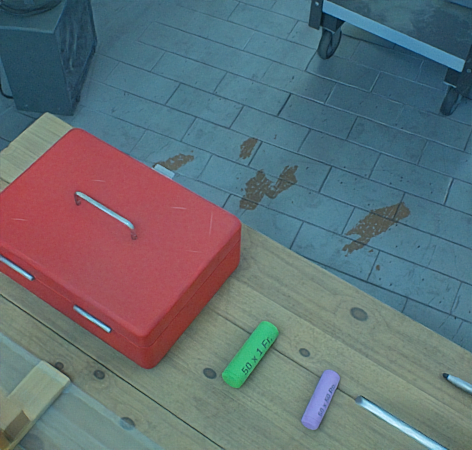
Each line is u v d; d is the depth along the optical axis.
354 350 0.842
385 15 2.031
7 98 2.119
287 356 0.839
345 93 2.141
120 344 0.806
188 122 2.073
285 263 0.906
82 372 0.824
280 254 0.914
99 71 2.184
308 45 2.254
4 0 1.902
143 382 0.818
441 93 2.144
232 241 0.832
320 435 0.786
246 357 0.810
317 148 2.023
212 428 0.789
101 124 2.066
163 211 0.838
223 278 0.870
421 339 0.850
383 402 0.807
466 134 2.055
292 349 0.842
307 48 2.247
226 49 2.242
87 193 0.852
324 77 2.178
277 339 0.849
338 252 1.833
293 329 0.856
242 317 0.864
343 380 0.821
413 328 0.858
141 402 0.805
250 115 2.090
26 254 0.804
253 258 0.910
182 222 0.830
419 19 2.023
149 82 2.160
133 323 0.758
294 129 2.061
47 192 0.852
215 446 0.778
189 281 0.788
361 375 0.824
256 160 1.997
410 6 2.053
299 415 0.798
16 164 0.991
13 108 2.098
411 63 2.213
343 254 1.830
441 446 0.598
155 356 0.803
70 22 1.961
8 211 0.837
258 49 2.243
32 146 1.009
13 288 0.884
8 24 1.849
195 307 0.836
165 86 2.152
